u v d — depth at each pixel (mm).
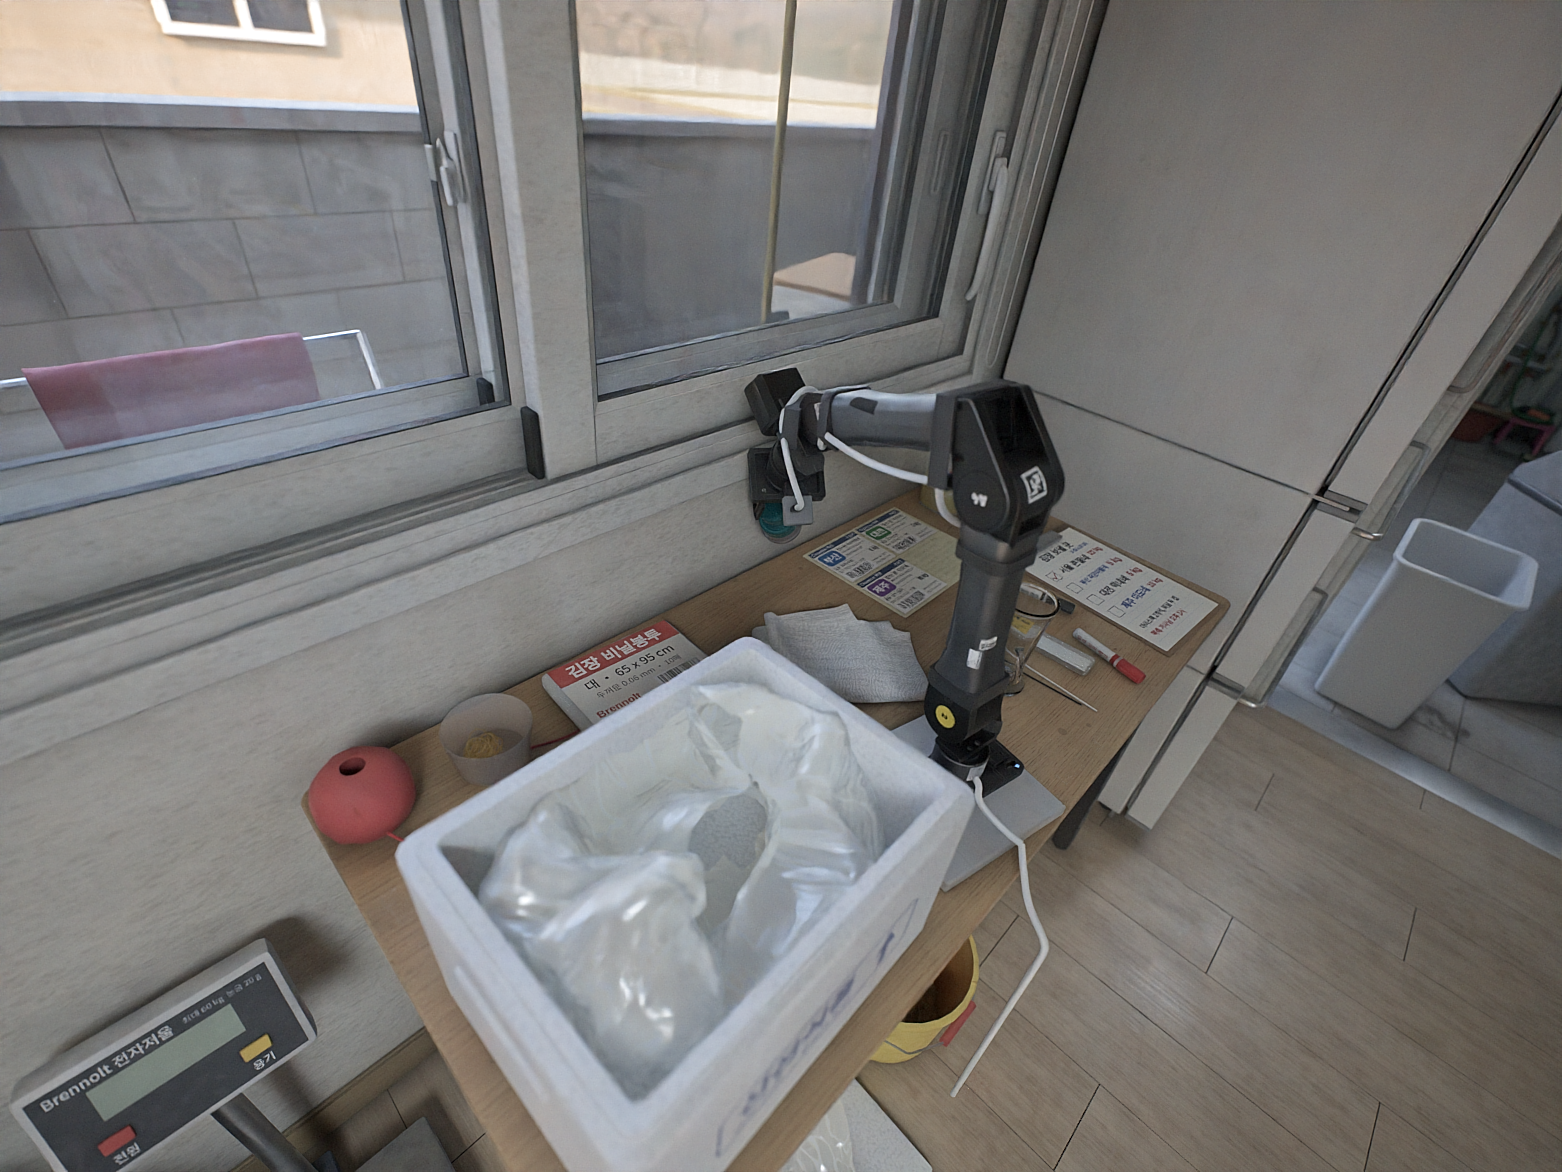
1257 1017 1411
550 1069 413
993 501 626
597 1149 388
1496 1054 1396
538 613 934
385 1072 1153
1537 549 2098
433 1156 1054
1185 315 1228
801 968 470
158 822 703
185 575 684
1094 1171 1182
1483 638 1891
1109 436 1398
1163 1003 1415
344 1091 1108
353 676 782
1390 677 2073
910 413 693
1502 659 2177
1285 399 1172
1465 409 1656
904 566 1245
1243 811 1826
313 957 935
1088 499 1476
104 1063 690
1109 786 1706
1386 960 1534
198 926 790
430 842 511
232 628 666
